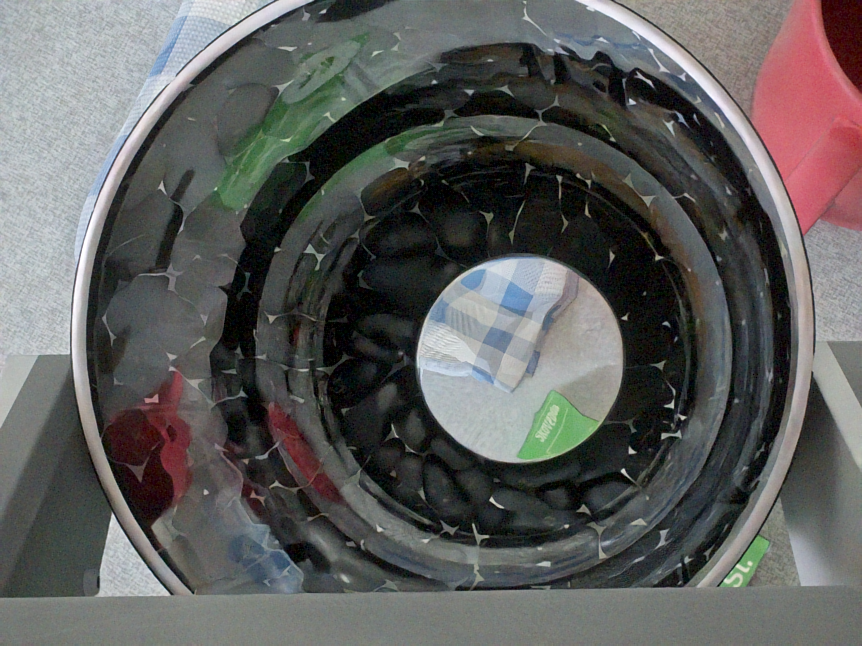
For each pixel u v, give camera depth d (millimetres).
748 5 570
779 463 155
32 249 555
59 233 556
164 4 572
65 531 159
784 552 533
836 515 157
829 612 110
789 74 500
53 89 566
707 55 566
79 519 165
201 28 539
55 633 110
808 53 476
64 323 550
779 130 527
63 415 163
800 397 155
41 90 566
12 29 570
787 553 533
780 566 532
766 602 111
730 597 111
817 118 492
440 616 110
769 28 568
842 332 547
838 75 462
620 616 110
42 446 156
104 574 534
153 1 572
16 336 549
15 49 569
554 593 112
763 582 531
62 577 157
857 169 472
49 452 156
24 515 146
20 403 163
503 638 108
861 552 148
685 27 568
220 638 109
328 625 110
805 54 479
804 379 155
